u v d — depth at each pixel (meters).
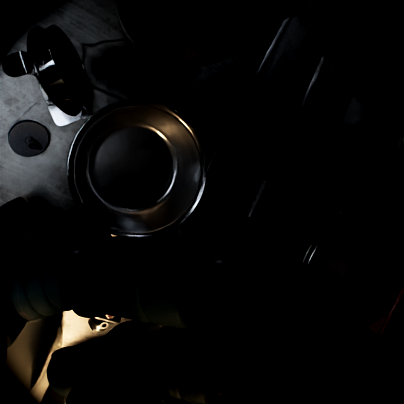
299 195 0.313
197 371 0.056
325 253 0.117
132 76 0.219
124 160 0.231
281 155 0.335
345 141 0.223
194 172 0.242
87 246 0.051
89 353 0.064
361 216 0.112
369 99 0.278
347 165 0.273
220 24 0.130
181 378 0.056
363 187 0.248
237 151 0.299
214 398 0.054
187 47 0.158
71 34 0.181
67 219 0.071
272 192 0.328
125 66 0.212
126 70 0.214
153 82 0.230
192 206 0.237
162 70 0.230
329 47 0.257
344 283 0.093
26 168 0.195
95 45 0.194
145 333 0.069
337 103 0.318
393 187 0.221
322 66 0.331
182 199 0.250
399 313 0.168
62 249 0.051
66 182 0.216
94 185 0.222
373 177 0.242
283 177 0.329
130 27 0.163
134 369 0.058
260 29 0.141
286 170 0.328
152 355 0.061
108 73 0.207
